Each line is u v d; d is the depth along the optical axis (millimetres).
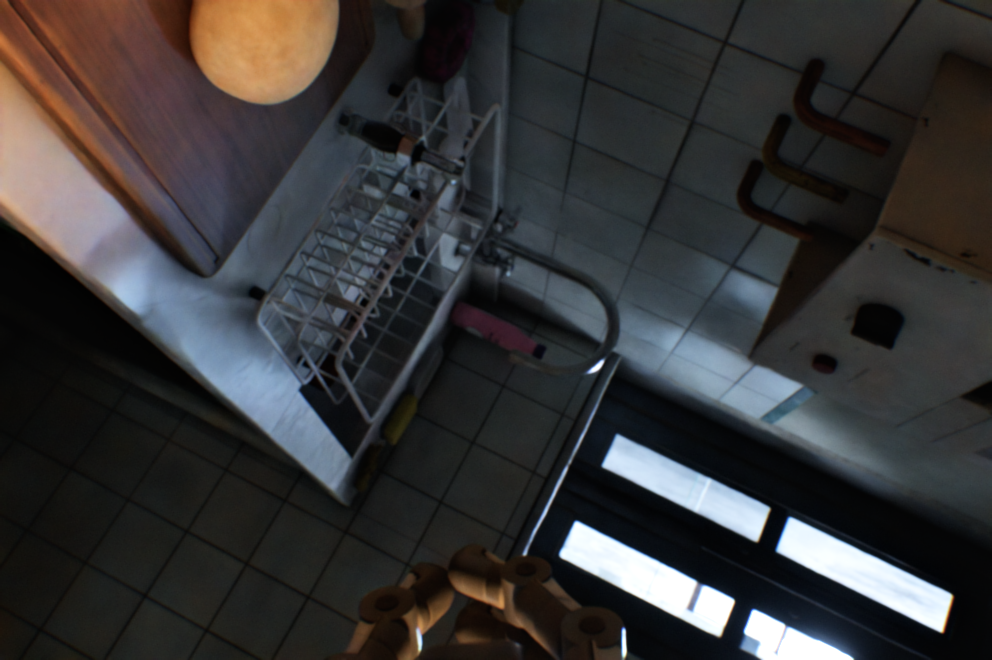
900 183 729
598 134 1163
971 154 741
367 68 848
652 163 1164
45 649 1631
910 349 845
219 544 1709
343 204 907
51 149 495
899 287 760
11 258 1664
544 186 1362
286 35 525
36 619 1651
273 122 683
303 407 1157
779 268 1250
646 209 1278
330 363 1519
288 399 1085
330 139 844
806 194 1066
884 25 790
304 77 567
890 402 968
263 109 659
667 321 1601
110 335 1765
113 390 1820
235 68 530
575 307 1752
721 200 1165
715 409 1921
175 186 596
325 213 856
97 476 1753
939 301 750
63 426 1790
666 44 946
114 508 1731
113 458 1767
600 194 1302
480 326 1770
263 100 565
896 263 730
